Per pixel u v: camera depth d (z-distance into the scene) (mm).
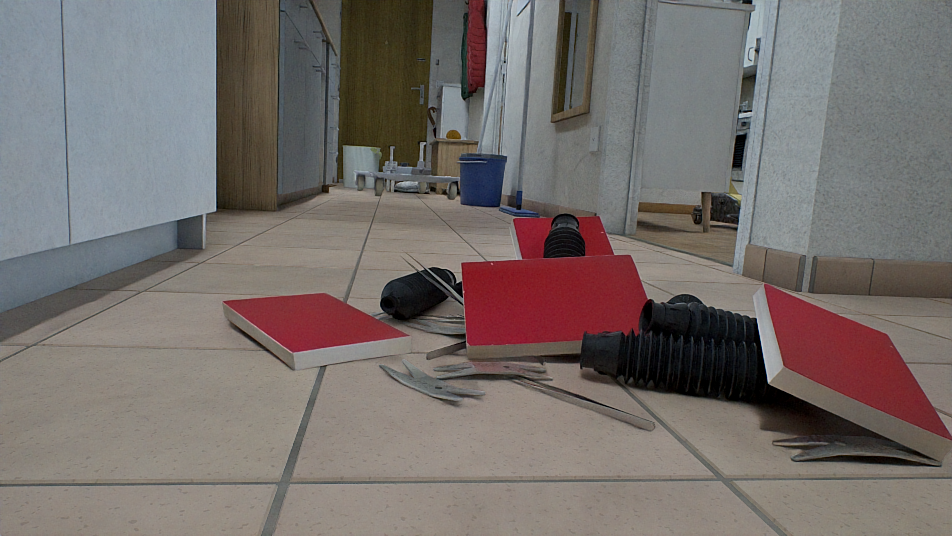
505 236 1829
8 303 658
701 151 2414
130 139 789
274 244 1329
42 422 393
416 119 6891
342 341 556
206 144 1116
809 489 365
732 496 352
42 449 358
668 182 2415
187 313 692
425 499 328
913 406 441
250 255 1152
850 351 501
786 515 334
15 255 554
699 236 2286
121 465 345
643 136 2139
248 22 2151
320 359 534
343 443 389
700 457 404
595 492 347
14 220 550
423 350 603
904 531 325
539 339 579
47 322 622
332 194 3961
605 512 326
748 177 1280
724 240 2170
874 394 440
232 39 2153
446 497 332
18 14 545
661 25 2319
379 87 6788
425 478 352
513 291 625
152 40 848
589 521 317
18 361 503
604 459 389
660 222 3042
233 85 2176
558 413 461
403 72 6797
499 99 4990
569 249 694
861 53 1059
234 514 303
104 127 716
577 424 442
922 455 424
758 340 544
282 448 378
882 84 1073
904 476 393
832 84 1061
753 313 889
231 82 2174
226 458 360
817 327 529
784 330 496
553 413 461
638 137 2137
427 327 685
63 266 767
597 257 660
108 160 730
